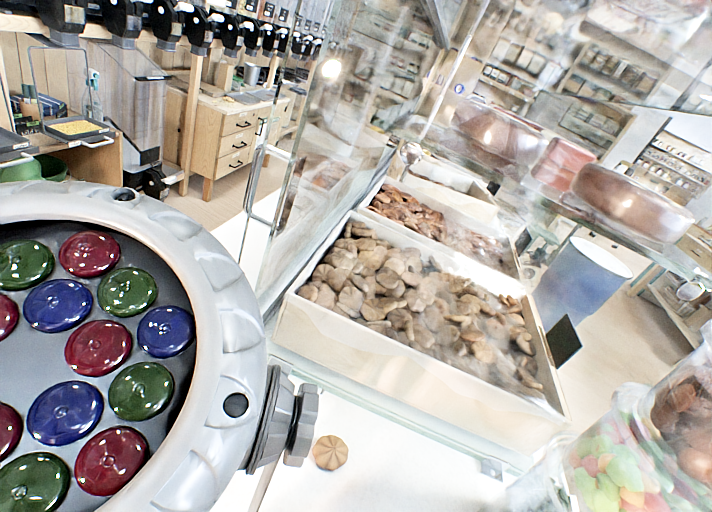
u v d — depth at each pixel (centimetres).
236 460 12.1
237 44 169.4
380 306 44.2
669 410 21.2
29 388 10.7
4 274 11.4
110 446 10.4
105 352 11.5
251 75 239.7
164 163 196.7
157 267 13.8
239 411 12.6
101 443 10.4
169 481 10.3
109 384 11.5
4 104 91.8
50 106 126.7
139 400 11.2
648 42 33.0
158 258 14.0
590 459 24.5
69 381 10.9
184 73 198.6
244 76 241.7
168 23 122.6
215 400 11.8
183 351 12.9
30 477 9.4
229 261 15.0
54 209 12.5
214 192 223.5
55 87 145.8
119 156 144.6
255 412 13.2
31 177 101.8
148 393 11.4
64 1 84.7
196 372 11.9
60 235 13.0
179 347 12.5
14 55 125.0
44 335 11.4
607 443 23.9
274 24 213.0
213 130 185.5
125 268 13.1
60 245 12.9
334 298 44.7
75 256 12.5
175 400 12.0
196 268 13.4
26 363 10.9
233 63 272.8
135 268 13.2
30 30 90.0
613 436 24.5
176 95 179.0
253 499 22.7
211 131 186.0
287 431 16.7
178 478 10.5
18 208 12.1
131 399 11.2
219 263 14.4
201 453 10.9
